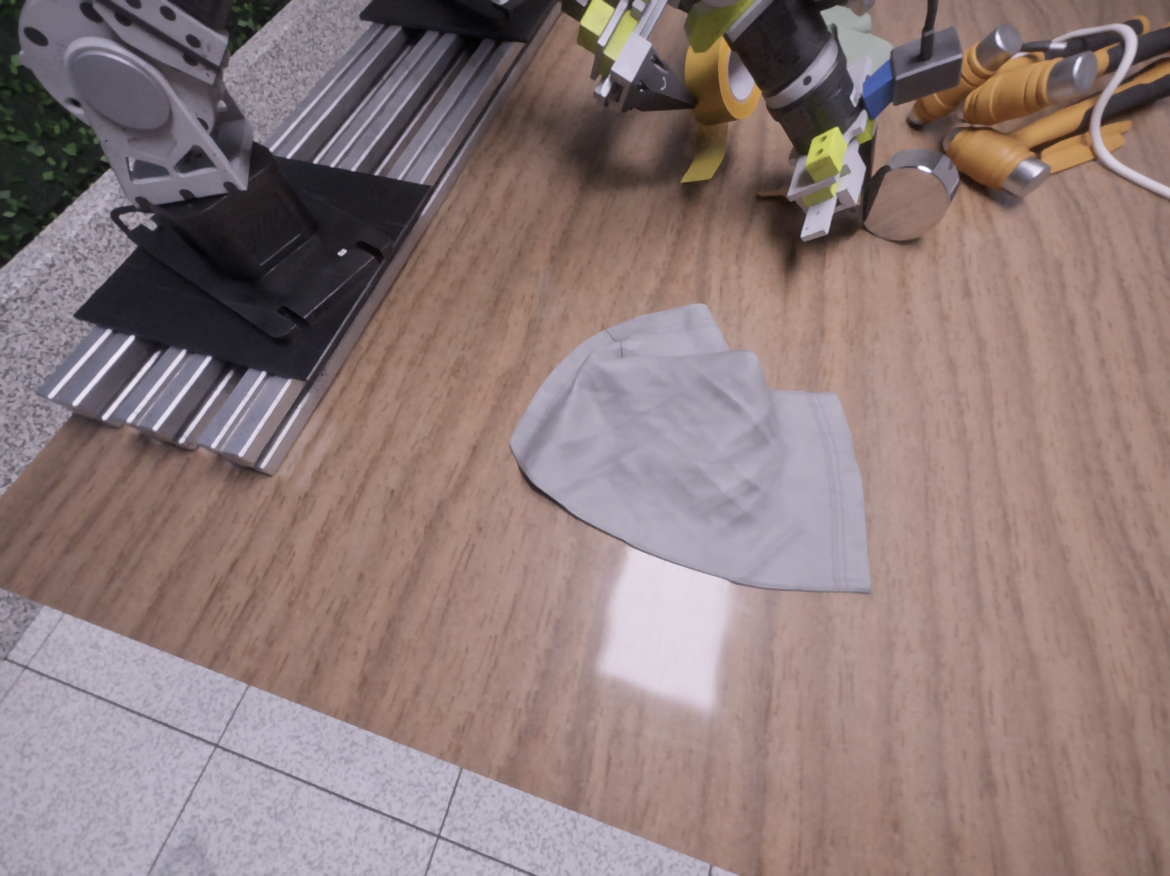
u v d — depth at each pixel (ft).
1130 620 1.039
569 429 1.215
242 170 1.119
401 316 1.455
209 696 3.357
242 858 2.964
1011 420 1.252
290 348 1.226
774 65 1.173
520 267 1.529
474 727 0.985
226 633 1.076
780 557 1.109
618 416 1.243
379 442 1.273
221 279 1.291
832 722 0.972
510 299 1.473
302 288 1.269
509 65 1.867
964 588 1.076
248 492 1.221
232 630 1.078
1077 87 1.321
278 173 1.200
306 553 1.149
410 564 1.132
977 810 0.905
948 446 1.225
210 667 1.046
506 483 1.213
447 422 1.293
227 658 1.053
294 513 1.194
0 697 3.389
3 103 3.060
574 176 1.710
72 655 3.496
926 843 0.886
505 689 1.013
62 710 3.343
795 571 1.094
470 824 3.007
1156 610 1.046
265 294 1.264
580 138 1.802
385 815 3.049
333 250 1.327
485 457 1.246
